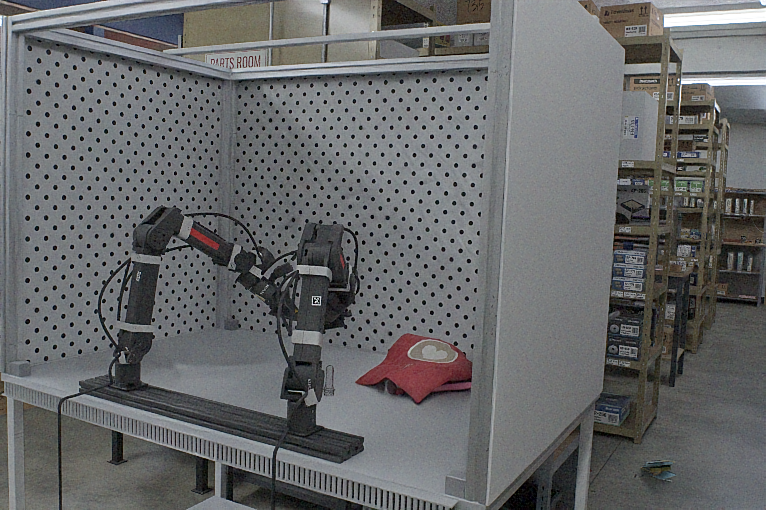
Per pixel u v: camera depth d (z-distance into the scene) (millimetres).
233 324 2630
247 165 2600
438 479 1342
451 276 2226
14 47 1836
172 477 3397
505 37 1177
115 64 2172
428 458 1448
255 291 1965
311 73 2397
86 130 2100
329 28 3359
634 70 5607
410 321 2304
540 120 1319
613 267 4192
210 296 2625
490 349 1218
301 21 3436
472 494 1248
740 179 10526
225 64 3682
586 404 1845
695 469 3776
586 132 1626
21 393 1825
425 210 2258
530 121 1268
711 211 7156
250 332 2612
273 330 2579
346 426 1623
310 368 1484
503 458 1283
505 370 1253
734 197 10573
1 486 3180
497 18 1182
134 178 2273
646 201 4562
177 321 2488
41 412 4229
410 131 2271
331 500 2937
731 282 10656
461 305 2214
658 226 4222
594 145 1702
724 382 5675
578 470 2018
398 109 2288
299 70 2431
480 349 1227
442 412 1758
